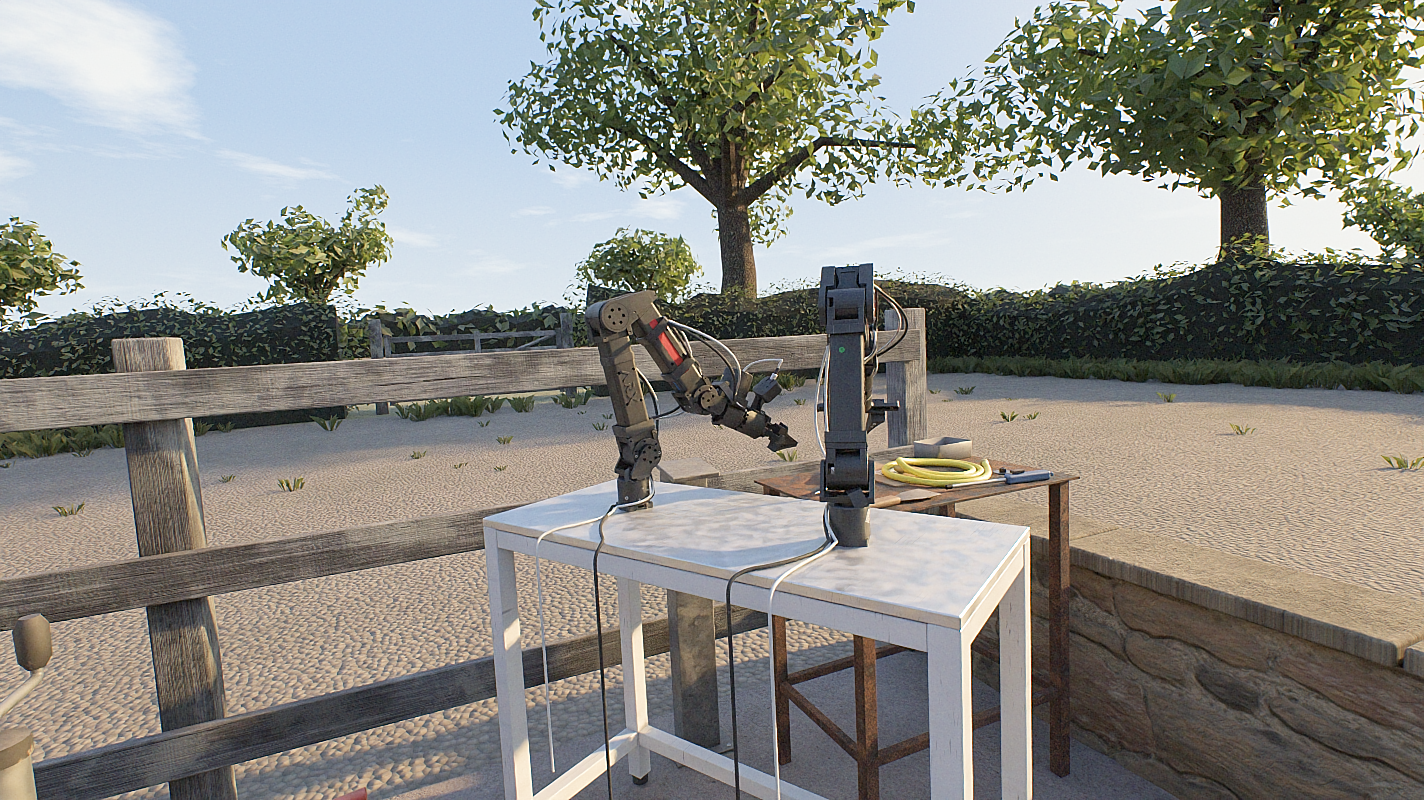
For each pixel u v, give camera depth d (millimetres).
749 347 1795
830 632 2319
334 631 2538
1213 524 3273
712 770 1423
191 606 1341
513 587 1258
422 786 1617
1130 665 1528
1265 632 1279
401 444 7393
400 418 10152
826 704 1864
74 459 7519
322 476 5722
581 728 1822
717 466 5293
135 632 2627
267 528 4097
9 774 674
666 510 1232
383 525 1452
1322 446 4920
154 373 1272
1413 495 3593
